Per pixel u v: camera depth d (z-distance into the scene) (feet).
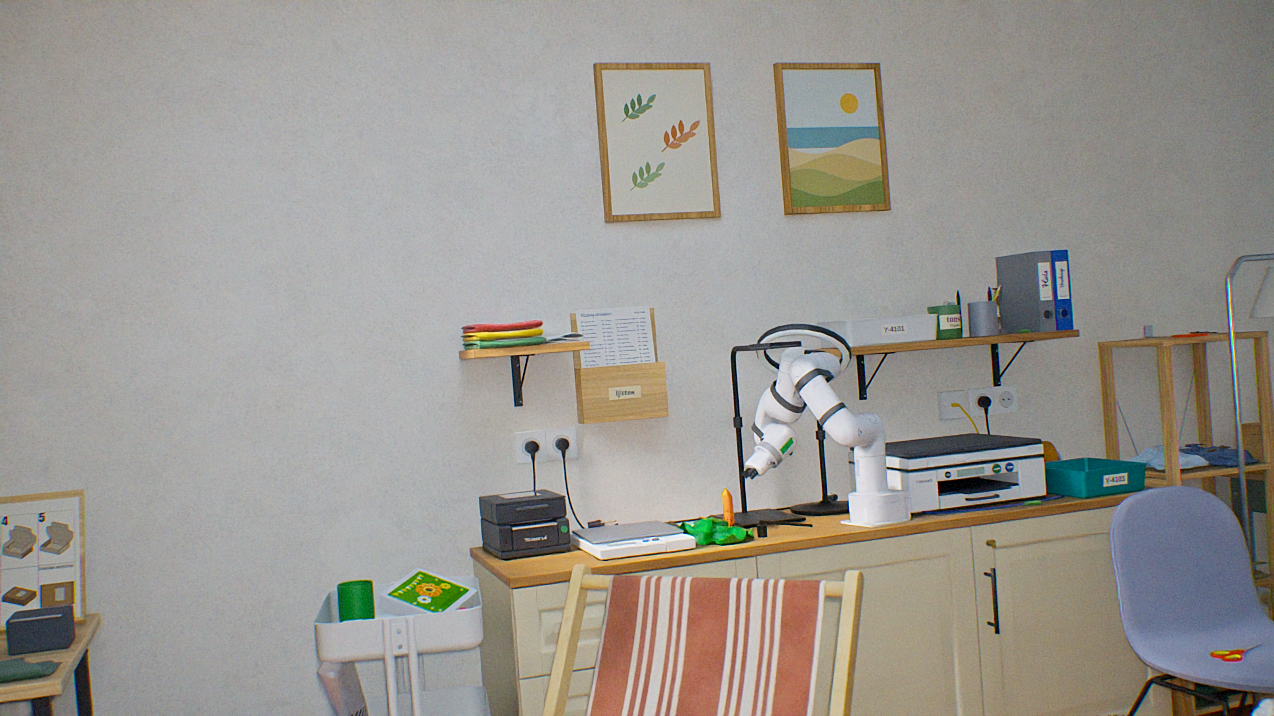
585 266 11.176
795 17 11.871
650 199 11.324
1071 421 12.750
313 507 10.400
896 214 12.165
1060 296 11.903
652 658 7.719
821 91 11.879
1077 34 12.875
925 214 12.266
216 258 10.199
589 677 9.419
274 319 10.333
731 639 7.530
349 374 10.514
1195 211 13.302
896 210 12.166
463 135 10.857
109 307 9.936
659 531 10.072
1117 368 12.941
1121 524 10.190
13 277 9.719
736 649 7.491
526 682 9.267
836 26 12.005
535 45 11.074
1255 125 13.587
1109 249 12.941
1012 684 10.588
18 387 9.715
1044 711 10.672
